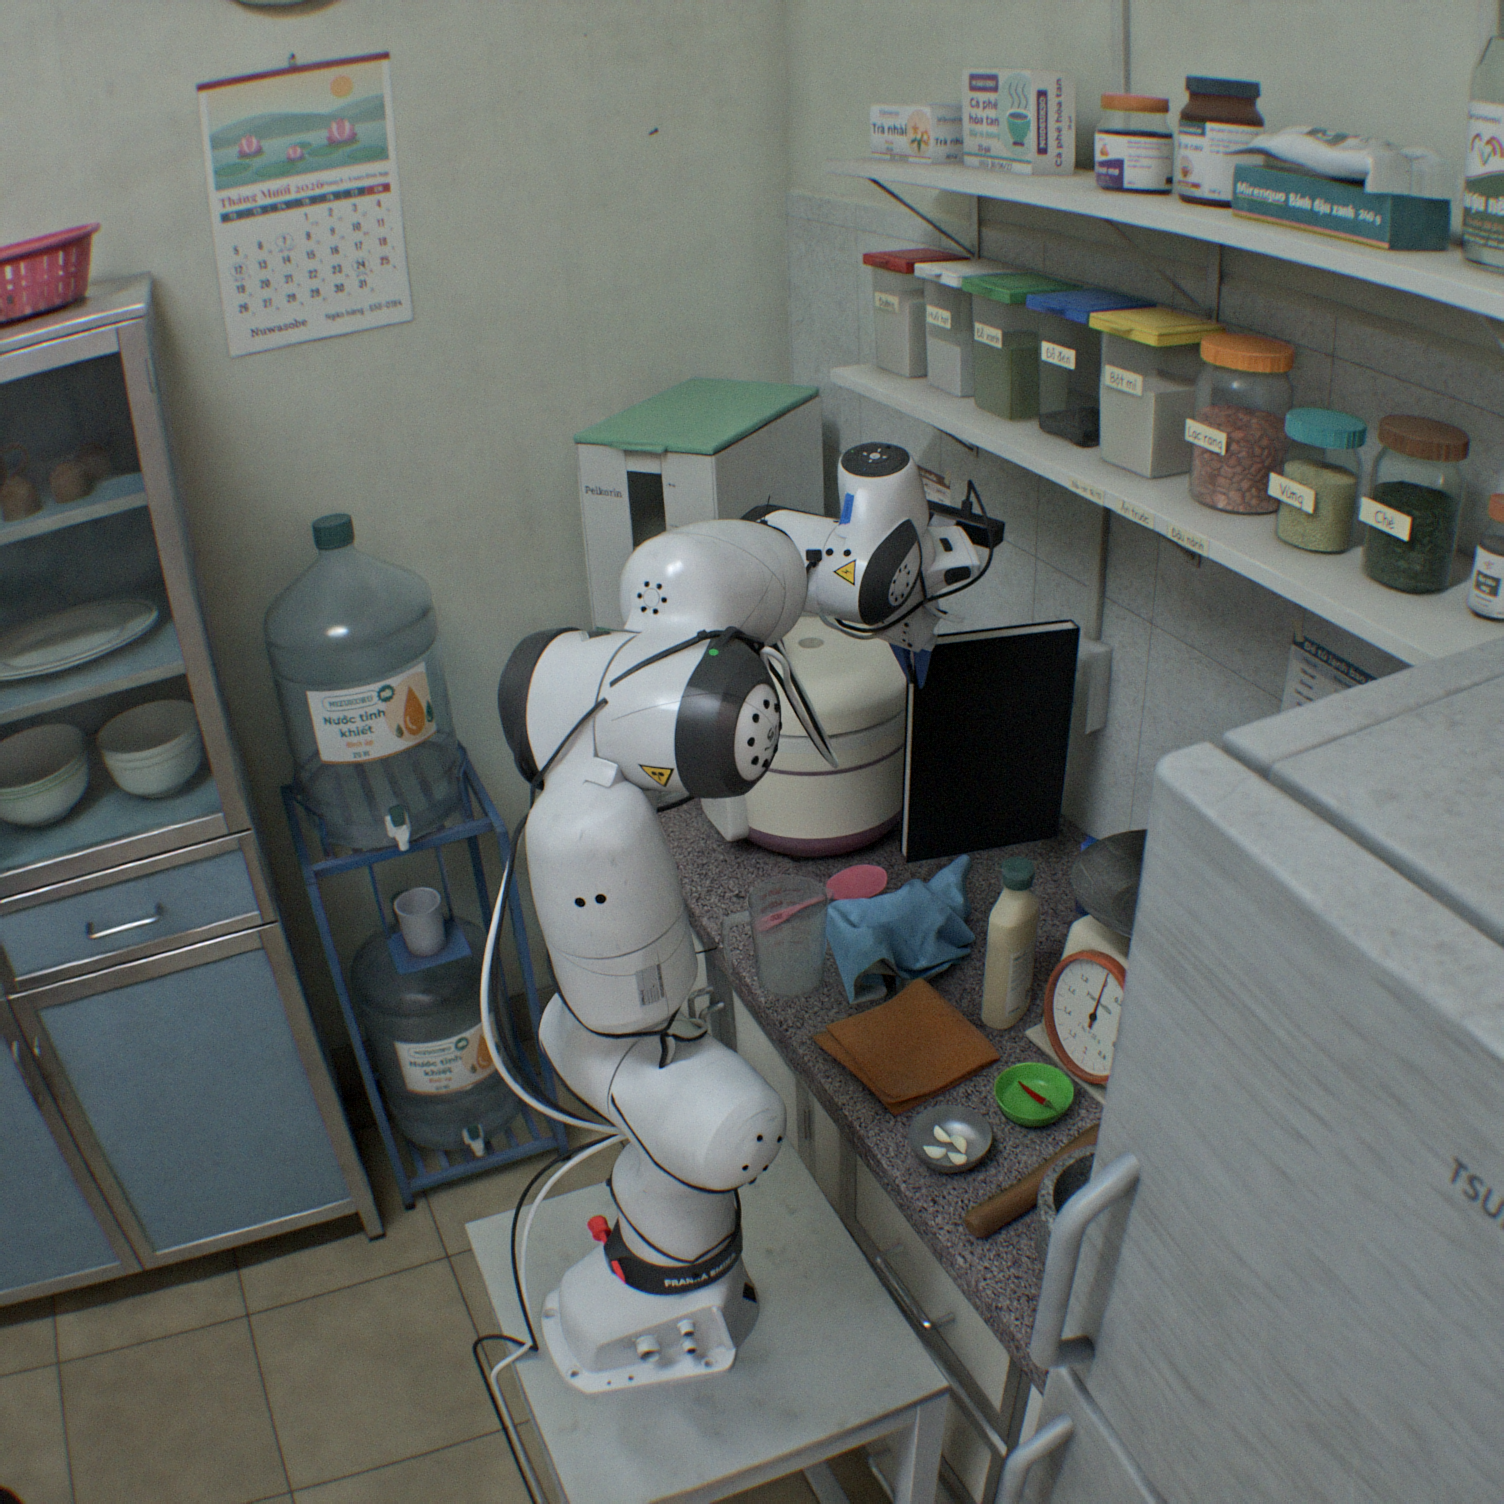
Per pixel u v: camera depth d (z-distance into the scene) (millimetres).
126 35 1551
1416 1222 468
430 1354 2023
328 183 1809
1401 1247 479
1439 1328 461
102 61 1553
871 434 2111
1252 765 603
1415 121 995
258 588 2062
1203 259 1324
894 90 1769
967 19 1555
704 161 2063
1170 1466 692
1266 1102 552
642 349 2178
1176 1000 613
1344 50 1036
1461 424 1057
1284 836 541
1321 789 568
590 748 921
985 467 1831
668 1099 1006
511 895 2105
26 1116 1789
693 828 1882
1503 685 651
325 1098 2027
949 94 1651
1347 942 482
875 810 1752
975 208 1659
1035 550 1774
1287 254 933
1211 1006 584
